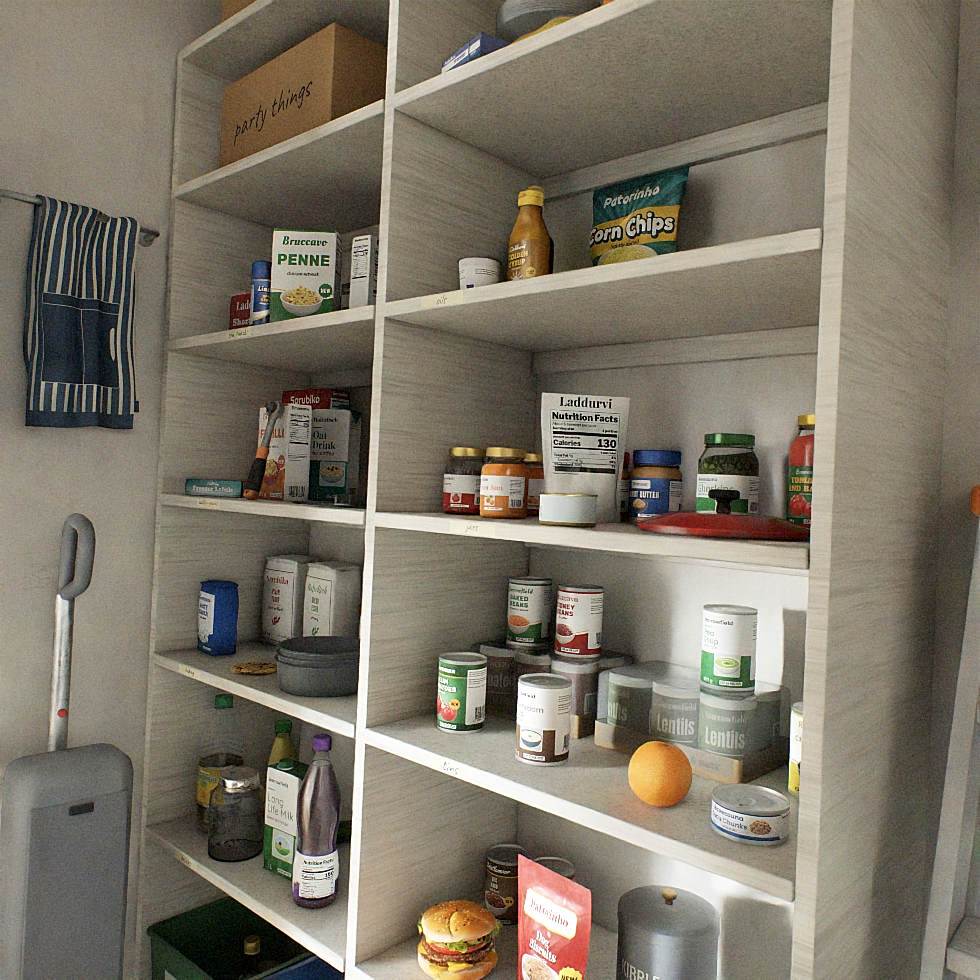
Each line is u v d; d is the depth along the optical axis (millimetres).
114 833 1509
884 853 968
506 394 1500
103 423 1634
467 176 1412
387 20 1570
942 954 864
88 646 1690
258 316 1589
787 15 992
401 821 1343
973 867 1058
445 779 1414
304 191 1677
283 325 1462
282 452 1623
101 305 1636
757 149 1280
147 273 1757
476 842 1476
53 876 1441
